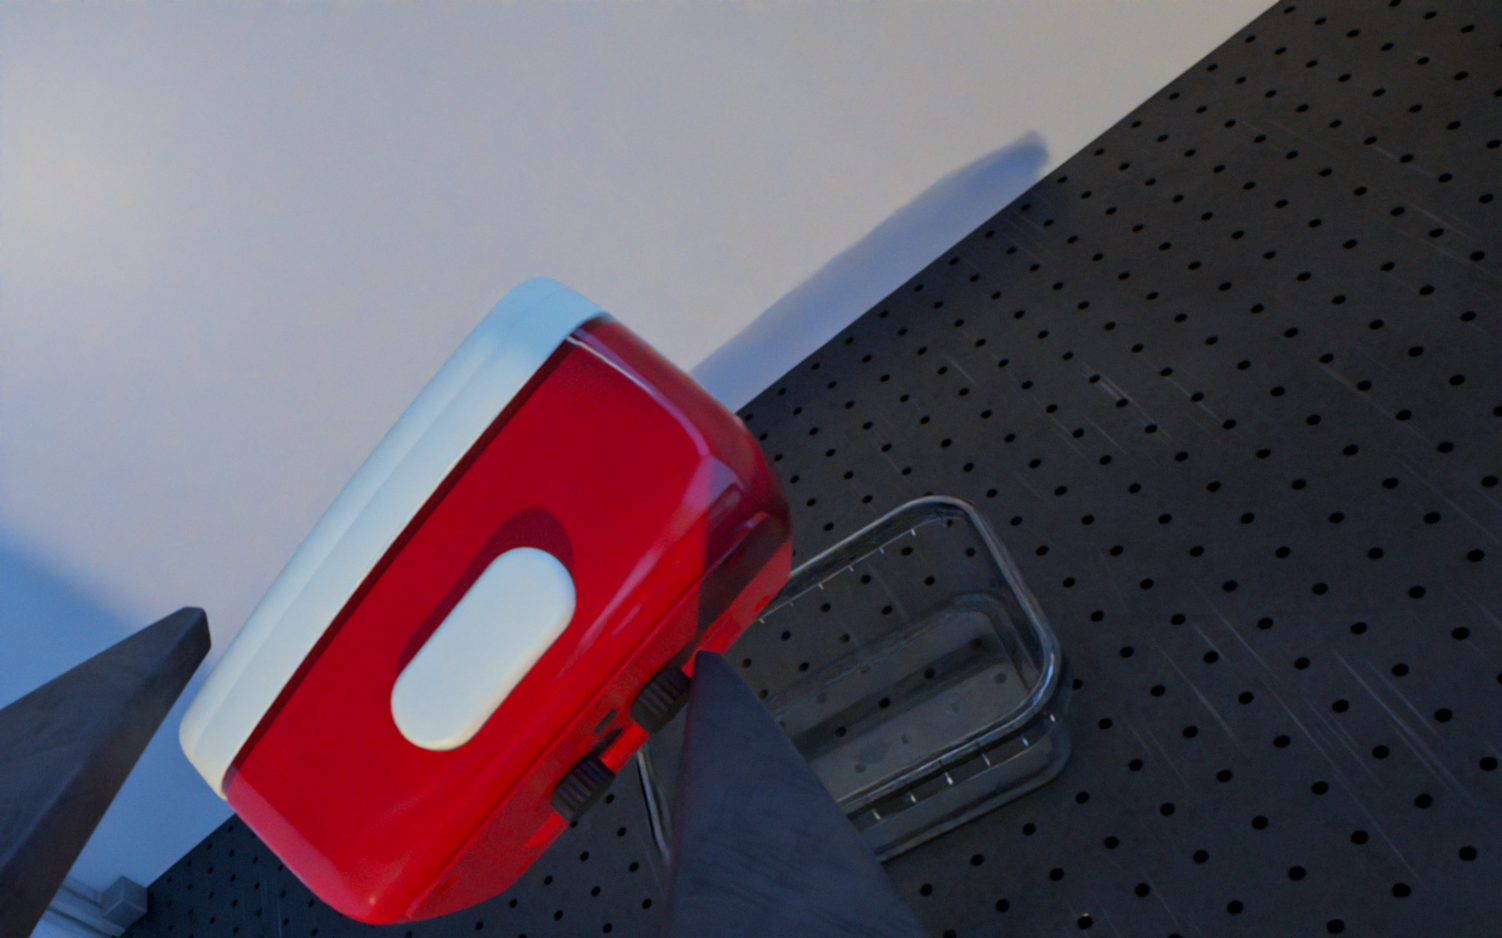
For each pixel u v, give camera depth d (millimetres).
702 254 594
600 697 171
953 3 492
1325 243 430
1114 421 483
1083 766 440
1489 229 377
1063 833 437
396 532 171
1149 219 505
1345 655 375
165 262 569
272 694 184
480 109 524
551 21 493
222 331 604
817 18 497
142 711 184
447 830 179
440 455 167
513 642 163
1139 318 491
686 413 155
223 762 191
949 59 514
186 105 508
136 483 672
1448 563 356
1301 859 365
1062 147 551
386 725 176
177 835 917
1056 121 540
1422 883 333
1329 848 359
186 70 495
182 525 700
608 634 164
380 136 530
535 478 162
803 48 508
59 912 934
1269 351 436
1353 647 374
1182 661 423
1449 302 382
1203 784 401
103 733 173
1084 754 442
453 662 167
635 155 548
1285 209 450
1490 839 321
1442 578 357
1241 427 435
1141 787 419
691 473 155
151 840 918
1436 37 416
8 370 604
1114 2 490
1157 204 504
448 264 588
